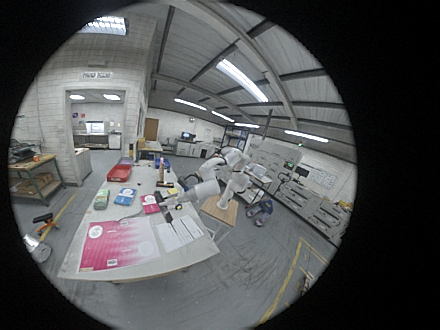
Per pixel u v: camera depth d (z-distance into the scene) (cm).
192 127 591.7
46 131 79.1
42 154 85.1
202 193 38.6
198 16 43.0
